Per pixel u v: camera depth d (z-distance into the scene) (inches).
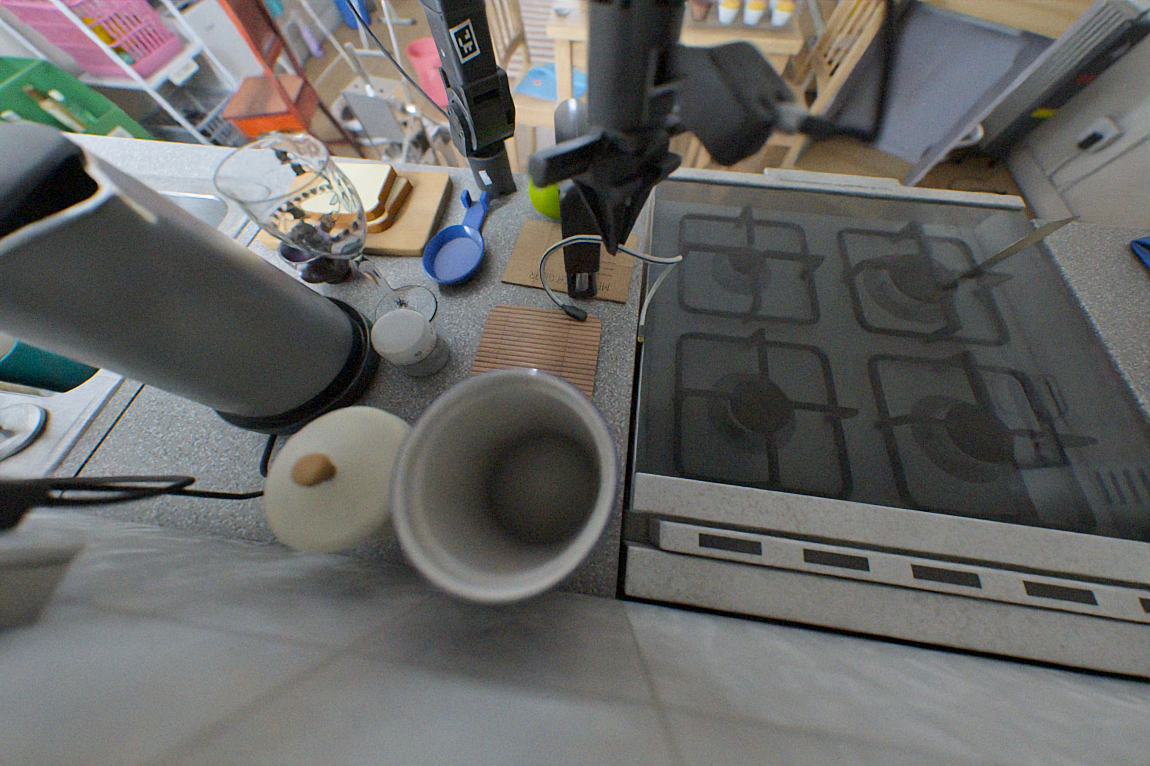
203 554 9.17
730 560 11.32
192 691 4.00
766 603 10.50
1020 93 65.65
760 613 10.39
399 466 6.14
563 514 11.29
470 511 8.90
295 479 6.86
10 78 49.84
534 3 108.56
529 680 5.28
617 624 8.36
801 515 11.49
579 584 10.78
